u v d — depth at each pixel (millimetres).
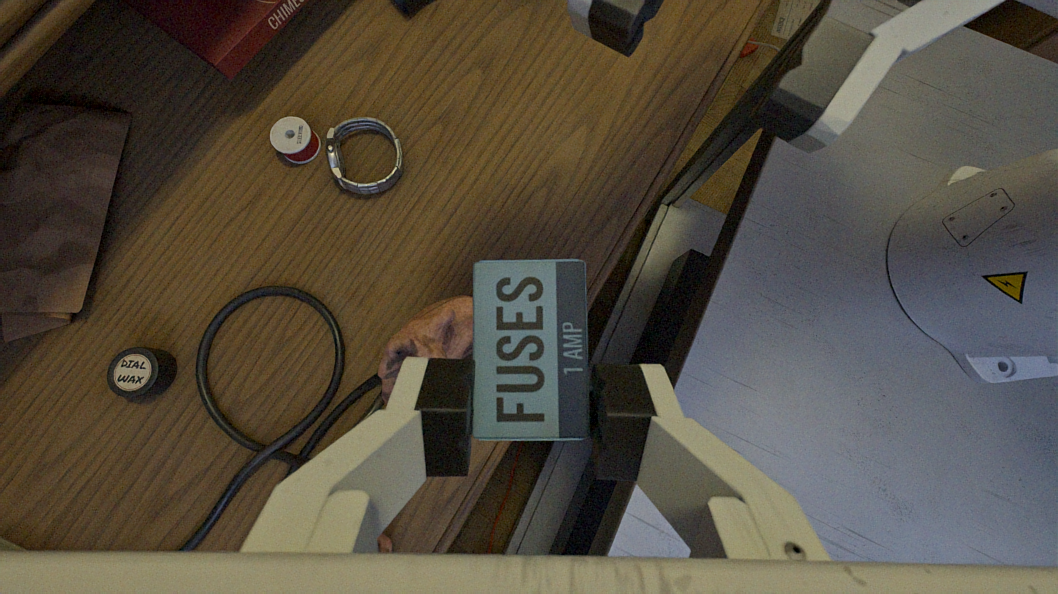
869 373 381
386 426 78
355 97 426
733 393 375
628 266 1100
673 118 430
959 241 347
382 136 419
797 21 1241
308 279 392
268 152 413
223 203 403
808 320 388
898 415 375
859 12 448
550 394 98
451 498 361
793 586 51
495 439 98
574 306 100
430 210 406
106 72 424
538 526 847
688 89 436
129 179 405
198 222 399
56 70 423
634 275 954
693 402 373
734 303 390
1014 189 329
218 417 362
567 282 100
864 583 51
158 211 400
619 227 408
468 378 92
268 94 424
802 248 400
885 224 407
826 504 361
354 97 426
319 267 394
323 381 376
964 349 374
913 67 438
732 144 701
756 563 53
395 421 79
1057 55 882
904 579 52
